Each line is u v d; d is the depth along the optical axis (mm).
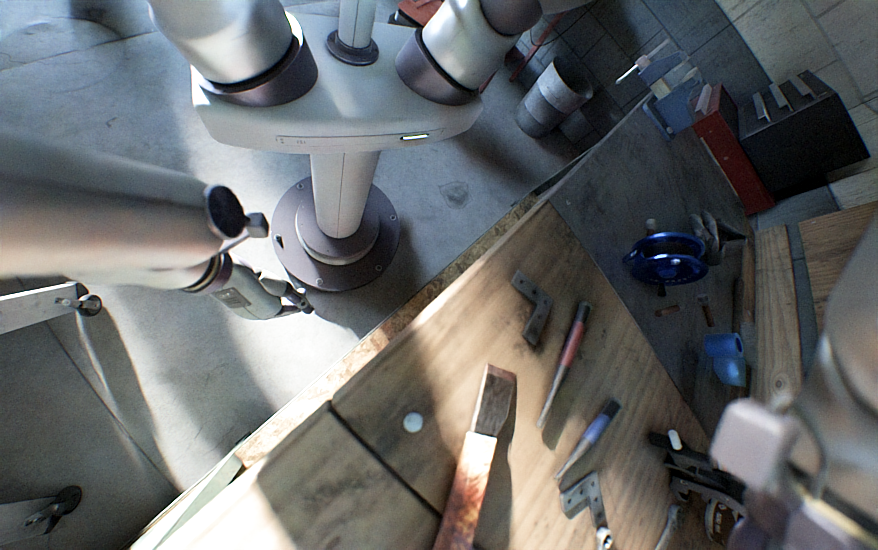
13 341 585
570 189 376
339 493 174
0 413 532
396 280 1162
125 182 109
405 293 1163
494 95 1803
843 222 585
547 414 251
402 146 462
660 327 385
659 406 340
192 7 207
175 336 782
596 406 292
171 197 135
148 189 121
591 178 409
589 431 269
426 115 420
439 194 1373
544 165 1793
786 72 993
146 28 978
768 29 958
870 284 62
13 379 564
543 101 1559
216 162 979
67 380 623
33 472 530
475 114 488
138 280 174
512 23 341
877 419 71
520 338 275
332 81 367
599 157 441
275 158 1085
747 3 957
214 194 169
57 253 85
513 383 254
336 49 378
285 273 989
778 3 891
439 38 366
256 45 253
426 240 1272
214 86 282
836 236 575
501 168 1608
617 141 493
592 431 268
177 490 669
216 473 535
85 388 638
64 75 800
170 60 992
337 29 390
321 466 176
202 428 743
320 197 711
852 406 78
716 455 80
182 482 677
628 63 1440
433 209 1334
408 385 218
